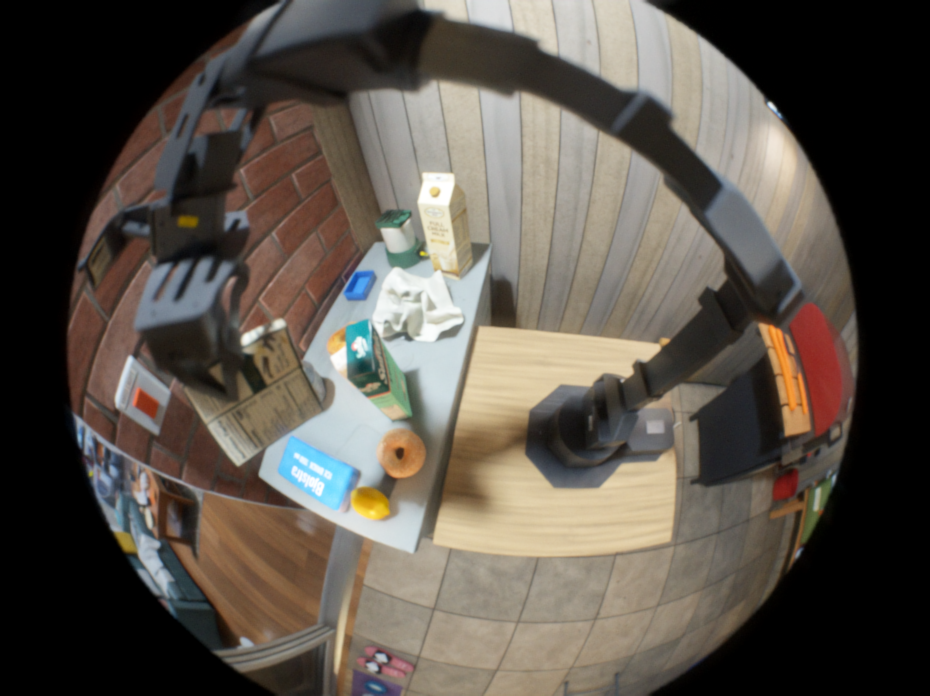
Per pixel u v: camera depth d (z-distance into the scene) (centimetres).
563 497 38.5
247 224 11.9
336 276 66.0
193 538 75.6
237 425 14.6
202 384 9.8
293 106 29.1
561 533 34.9
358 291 64.0
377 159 62.0
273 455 42.6
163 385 18.6
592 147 46.5
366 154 60.5
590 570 78.3
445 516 39.1
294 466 38.1
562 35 19.6
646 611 51.8
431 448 42.3
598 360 52.4
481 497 40.5
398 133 53.9
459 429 47.9
